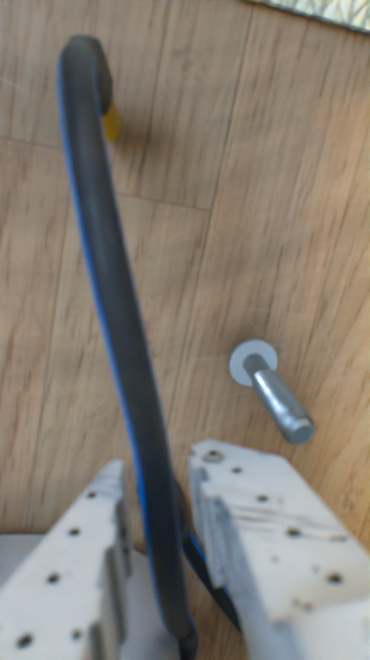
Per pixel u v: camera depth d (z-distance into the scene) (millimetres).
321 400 180
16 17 133
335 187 158
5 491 173
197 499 100
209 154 150
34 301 156
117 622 83
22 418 166
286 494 87
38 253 152
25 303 155
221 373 172
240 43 142
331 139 154
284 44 144
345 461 189
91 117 80
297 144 153
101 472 101
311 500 84
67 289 156
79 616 67
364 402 183
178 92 144
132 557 99
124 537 94
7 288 153
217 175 152
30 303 156
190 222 155
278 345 171
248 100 147
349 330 173
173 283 160
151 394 83
